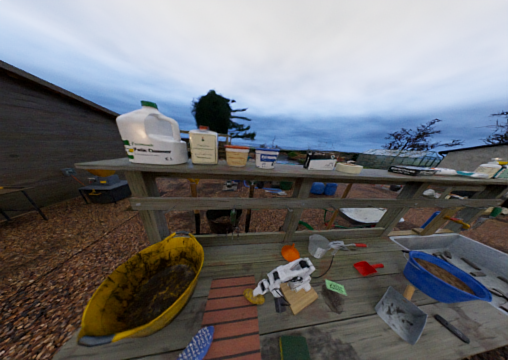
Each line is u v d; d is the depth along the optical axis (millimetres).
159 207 557
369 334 436
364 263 698
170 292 507
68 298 905
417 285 599
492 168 723
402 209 843
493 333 463
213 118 9458
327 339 416
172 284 536
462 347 422
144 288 514
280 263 675
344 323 459
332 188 3280
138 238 1483
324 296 538
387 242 903
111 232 1541
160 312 447
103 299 383
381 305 516
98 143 2545
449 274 587
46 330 752
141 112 362
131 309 449
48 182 1924
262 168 495
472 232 2161
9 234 1399
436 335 446
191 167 412
